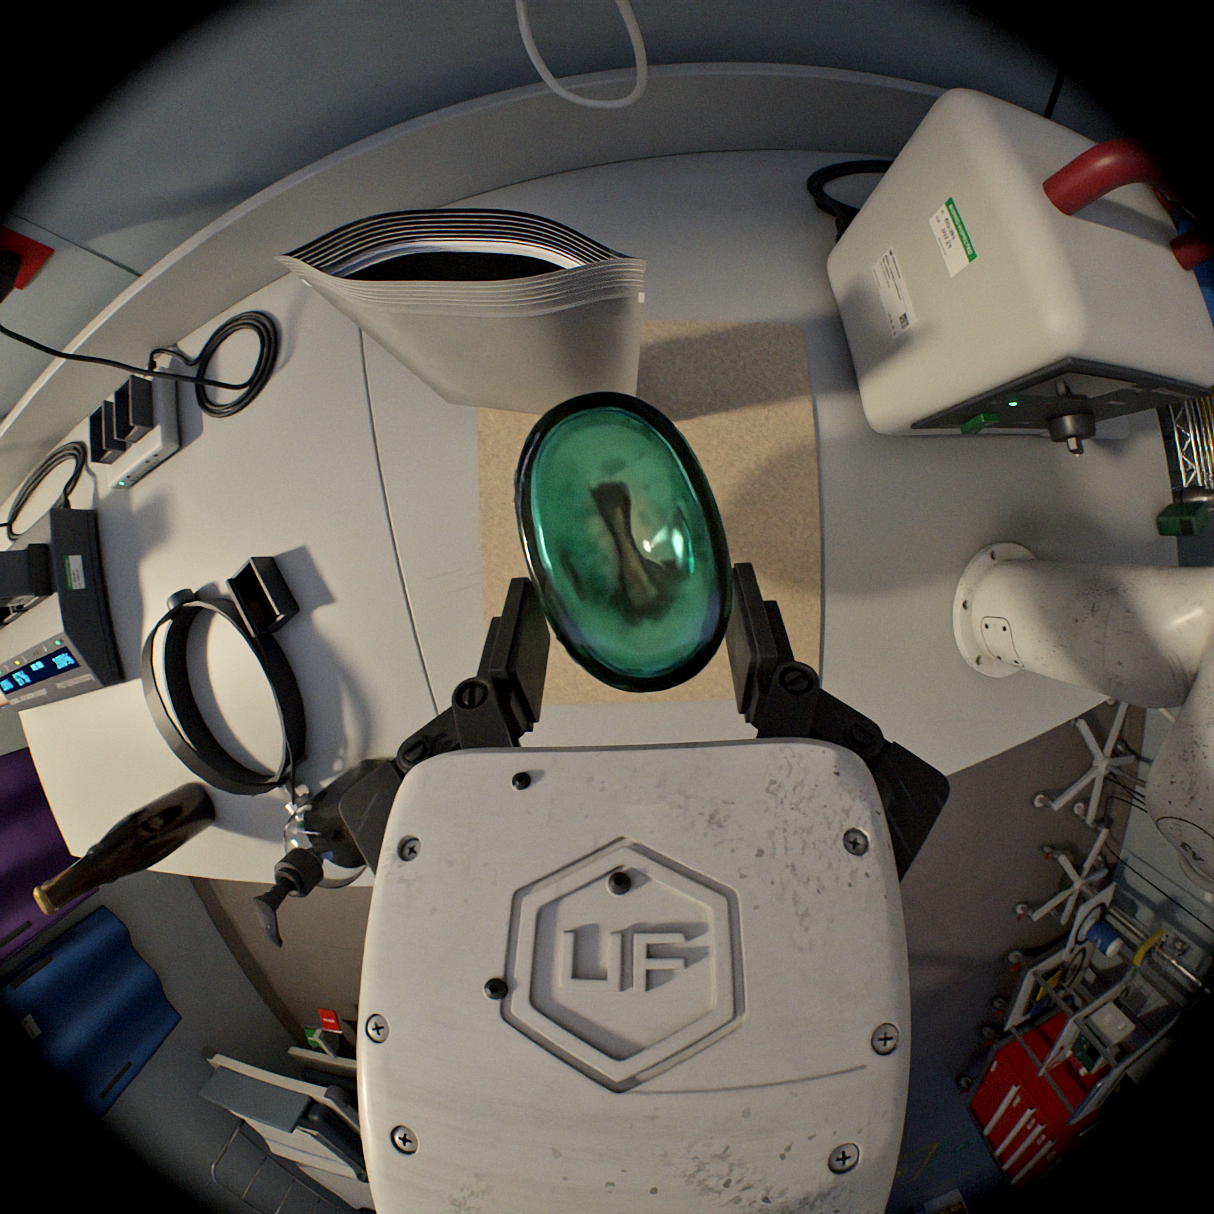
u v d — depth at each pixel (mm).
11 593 261
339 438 358
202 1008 1123
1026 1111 847
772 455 342
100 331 262
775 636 130
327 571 371
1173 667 150
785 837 73
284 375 353
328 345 348
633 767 86
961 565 346
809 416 337
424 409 353
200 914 1354
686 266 329
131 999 803
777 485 344
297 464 362
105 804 429
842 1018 50
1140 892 1017
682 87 230
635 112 256
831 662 361
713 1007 55
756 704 121
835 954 57
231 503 369
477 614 369
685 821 77
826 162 305
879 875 65
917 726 364
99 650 365
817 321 329
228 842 415
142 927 1053
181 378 293
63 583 322
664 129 278
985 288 157
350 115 219
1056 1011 1215
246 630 353
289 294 343
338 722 387
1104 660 197
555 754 90
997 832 1299
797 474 343
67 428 358
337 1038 1521
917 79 210
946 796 90
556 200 325
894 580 351
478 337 178
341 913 1447
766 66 209
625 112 255
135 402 307
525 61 213
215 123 164
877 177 303
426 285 133
